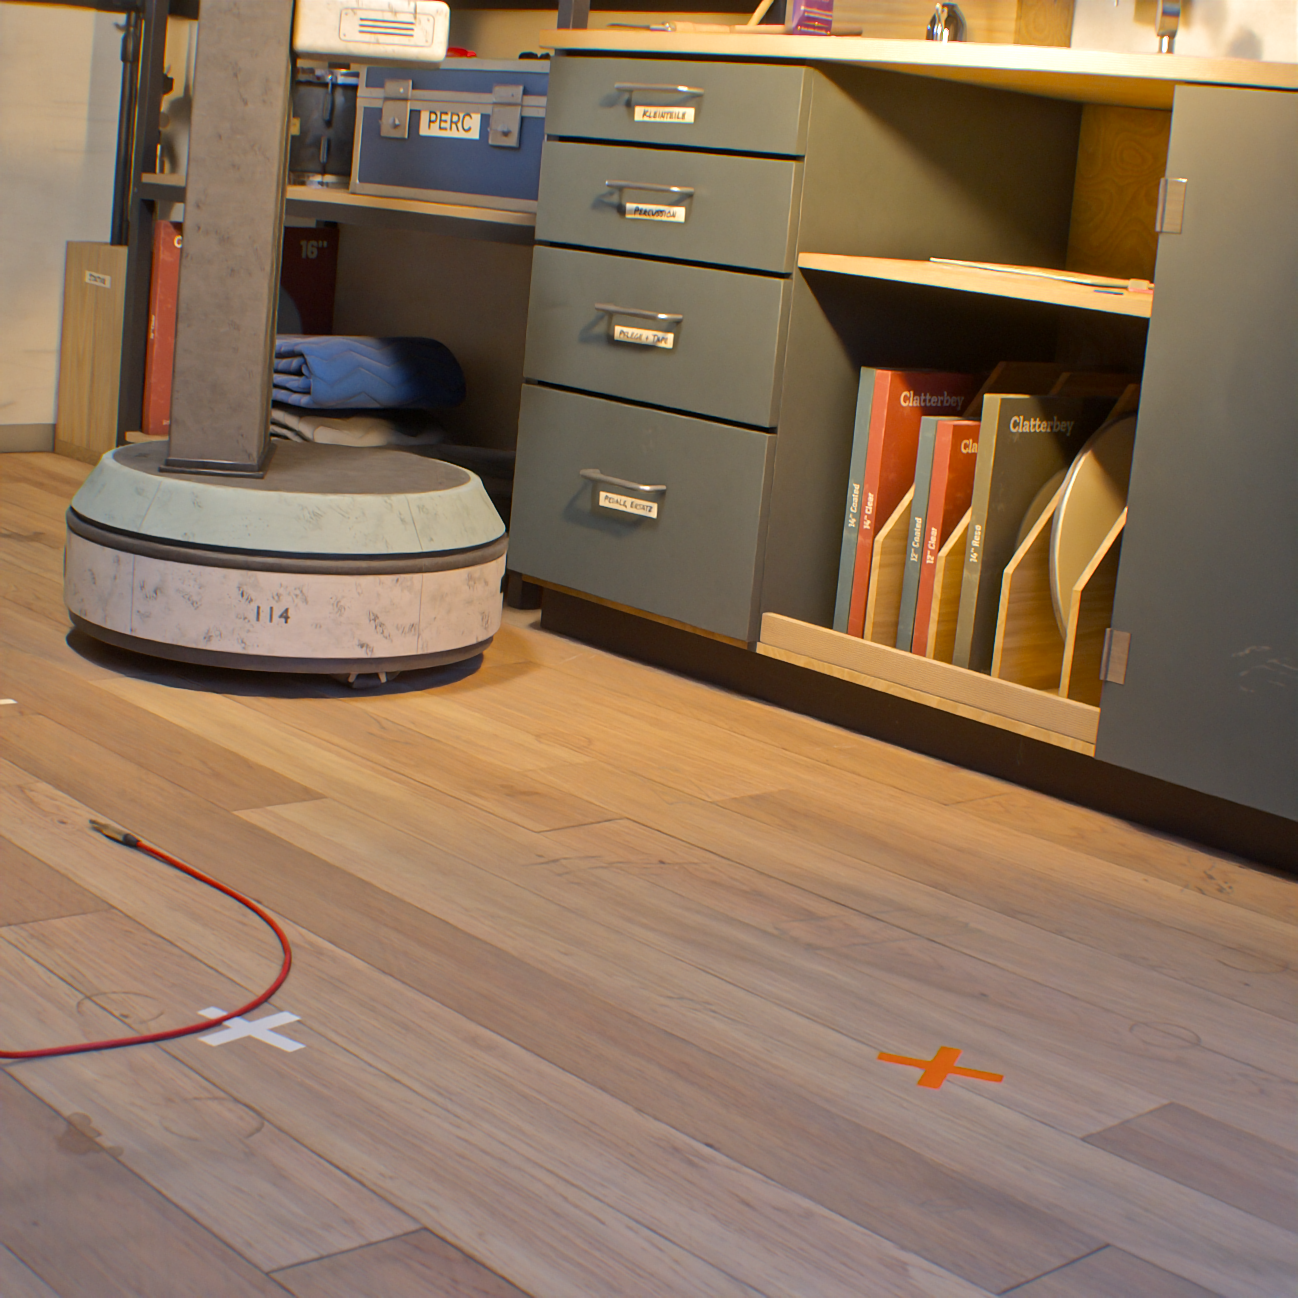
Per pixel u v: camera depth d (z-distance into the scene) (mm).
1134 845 2585
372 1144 1624
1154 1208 1629
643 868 2340
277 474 3000
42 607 3281
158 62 4336
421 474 3116
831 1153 1684
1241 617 2457
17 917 2005
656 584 3159
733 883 2318
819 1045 1899
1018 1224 1587
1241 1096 1858
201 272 2889
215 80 2837
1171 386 2502
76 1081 1672
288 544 2829
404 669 2935
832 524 3099
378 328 4640
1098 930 2266
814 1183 1630
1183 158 2463
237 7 2820
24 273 4671
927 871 2415
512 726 2862
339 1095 1703
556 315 3274
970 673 2787
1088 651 2781
